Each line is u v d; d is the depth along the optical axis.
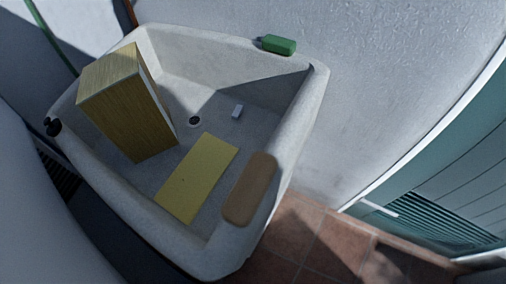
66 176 0.937
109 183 0.276
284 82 0.465
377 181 0.635
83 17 0.680
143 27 0.526
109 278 0.248
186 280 0.677
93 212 0.800
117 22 0.876
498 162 0.290
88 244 0.303
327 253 0.916
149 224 0.246
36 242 0.161
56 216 0.270
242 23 0.429
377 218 0.861
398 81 0.346
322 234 0.965
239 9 0.400
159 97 0.482
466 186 0.410
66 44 0.669
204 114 0.583
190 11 0.459
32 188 0.257
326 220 1.000
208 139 0.535
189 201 0.454
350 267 0.870
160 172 0.496
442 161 0.415
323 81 0.377
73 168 0.780
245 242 0.265
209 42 0.470
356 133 0.528
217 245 0.234
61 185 0.913
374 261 0.872
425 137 0.396
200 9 0.442
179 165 0.500
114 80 0.310
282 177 0.334
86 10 0.673
